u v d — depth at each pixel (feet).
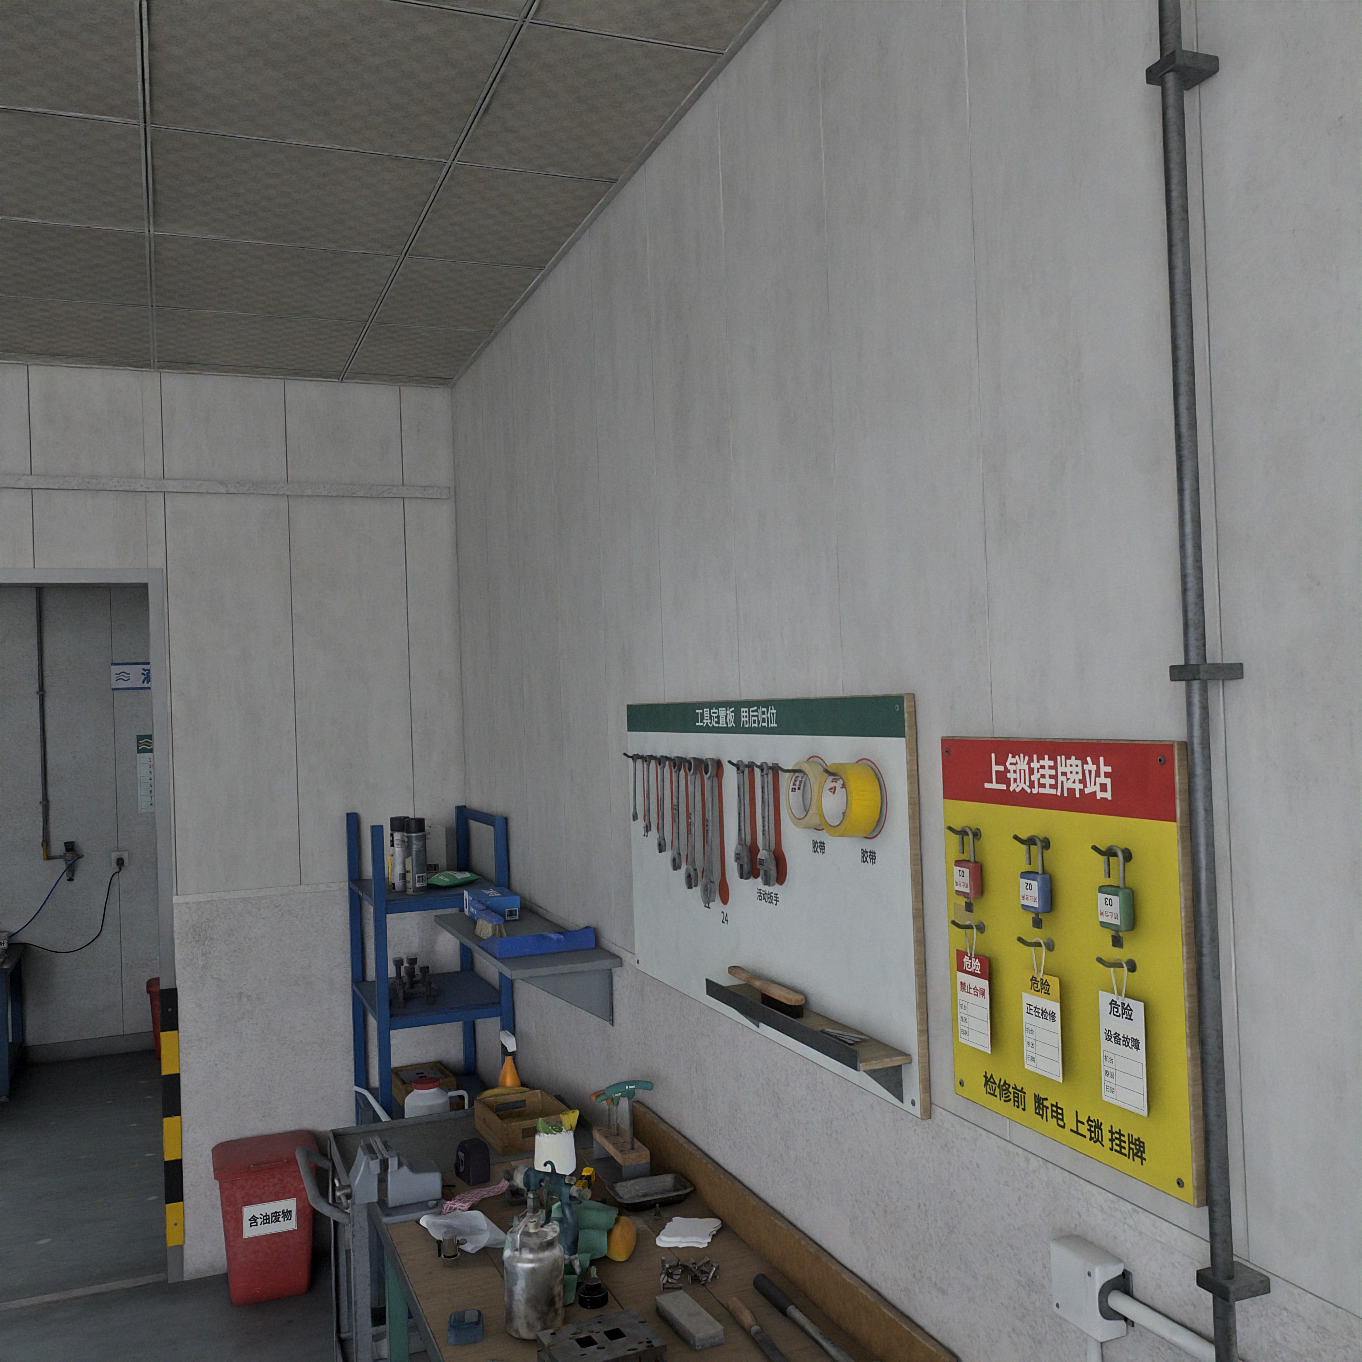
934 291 5.812
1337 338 3.844
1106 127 4.742
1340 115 3.815
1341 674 3.864
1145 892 4.574
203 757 14.291
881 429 6.271
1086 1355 5.053
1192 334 4.222
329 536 14.845
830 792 6.446
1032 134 5.138
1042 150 5.083
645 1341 6.375
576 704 11.073
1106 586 4.810
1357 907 3.837
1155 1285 4.683
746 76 7.568
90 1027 23.694
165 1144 14.033
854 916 6.529
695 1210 8.405
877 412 6.301
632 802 9.613
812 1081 7.158
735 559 7.924
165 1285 13.987
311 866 14.679
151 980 23.601
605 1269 7.580
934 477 5.854
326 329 12.935
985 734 5.547
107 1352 12.559
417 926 15.095
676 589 8.836
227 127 8.448
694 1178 8.623
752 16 7.315
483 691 14.308
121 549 14.044
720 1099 8.382
